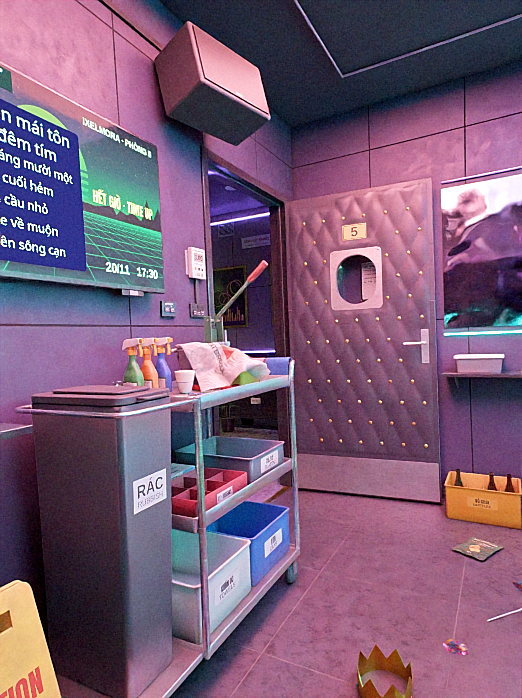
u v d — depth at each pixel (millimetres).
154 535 1332
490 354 2833
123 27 1930
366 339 3068
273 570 1913
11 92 1402
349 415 3135
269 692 1468
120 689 1267
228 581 1623
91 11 1784
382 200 2990
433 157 2978
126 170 1811
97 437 1250
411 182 2921
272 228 3374
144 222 1893
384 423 3043
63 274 1539
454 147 2919
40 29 1586
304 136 3384
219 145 2557
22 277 1411
